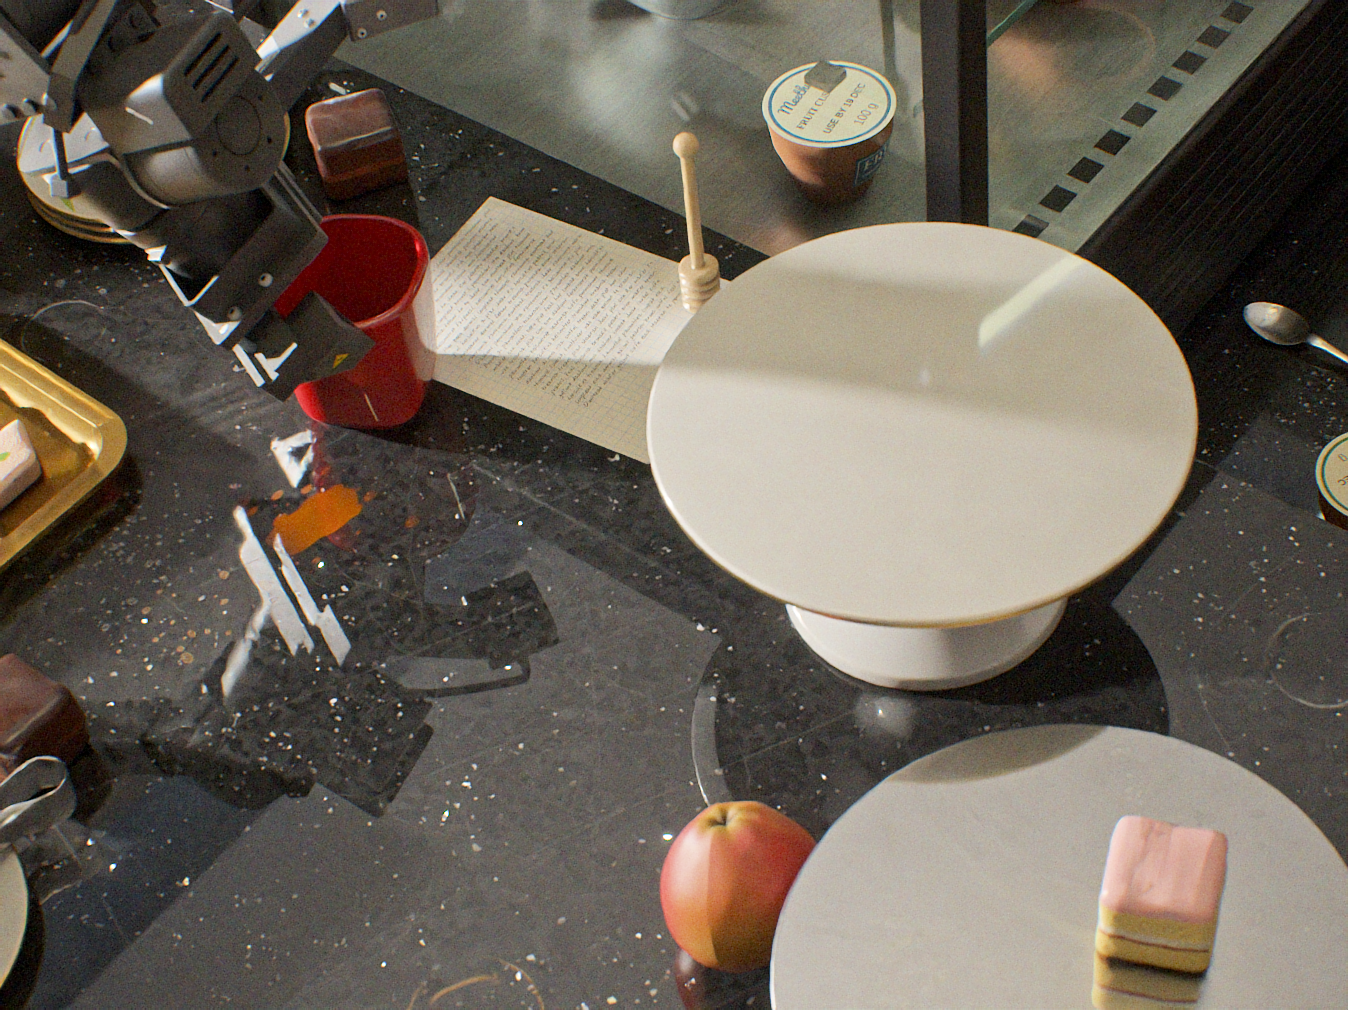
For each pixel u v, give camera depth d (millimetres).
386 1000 1096
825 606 1068
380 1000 1096
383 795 1167
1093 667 1180
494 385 1327
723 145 1533
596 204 1411
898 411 1136
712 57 1587
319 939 1119
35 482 1306
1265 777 1132
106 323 1384
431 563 1254
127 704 1213
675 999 1085
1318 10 1586
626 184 1517
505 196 1422
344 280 1318
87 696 1218
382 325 1244
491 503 1276
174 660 1228
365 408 1289
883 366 1154
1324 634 1180
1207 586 1205
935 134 1276
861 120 1448
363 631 1230
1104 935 992
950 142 1272
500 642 1219
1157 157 1496
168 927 1129
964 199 1296
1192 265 1589
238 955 1116
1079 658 1184
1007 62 1562
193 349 1365
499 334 1351
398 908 1126
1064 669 1181
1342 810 1117
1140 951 992
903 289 1184
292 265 1194
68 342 1377
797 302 1185
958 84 1241
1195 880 975
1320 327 1639
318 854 1148
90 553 1277
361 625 1232
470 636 1223
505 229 1403
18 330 1387
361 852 1147
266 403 1334
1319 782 1127
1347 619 1185
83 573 1268
